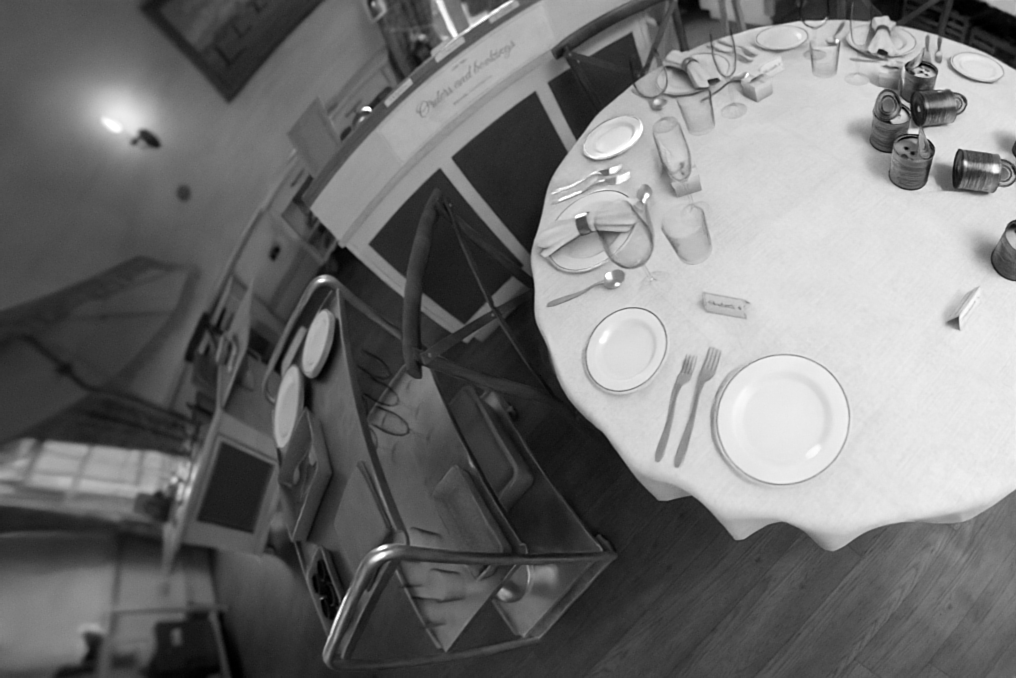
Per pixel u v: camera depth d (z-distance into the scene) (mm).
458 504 708
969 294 747
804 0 2669
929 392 688
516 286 1435
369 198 712
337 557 318
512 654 958
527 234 1351
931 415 672
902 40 1135
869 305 749
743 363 690
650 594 1137
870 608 1175
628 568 1164
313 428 374
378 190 731
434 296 1107
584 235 776
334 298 528
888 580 1215
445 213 704
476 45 769
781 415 653
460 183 999
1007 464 644
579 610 1079
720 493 601
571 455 1299
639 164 870
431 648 865
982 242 824
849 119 959
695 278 751
